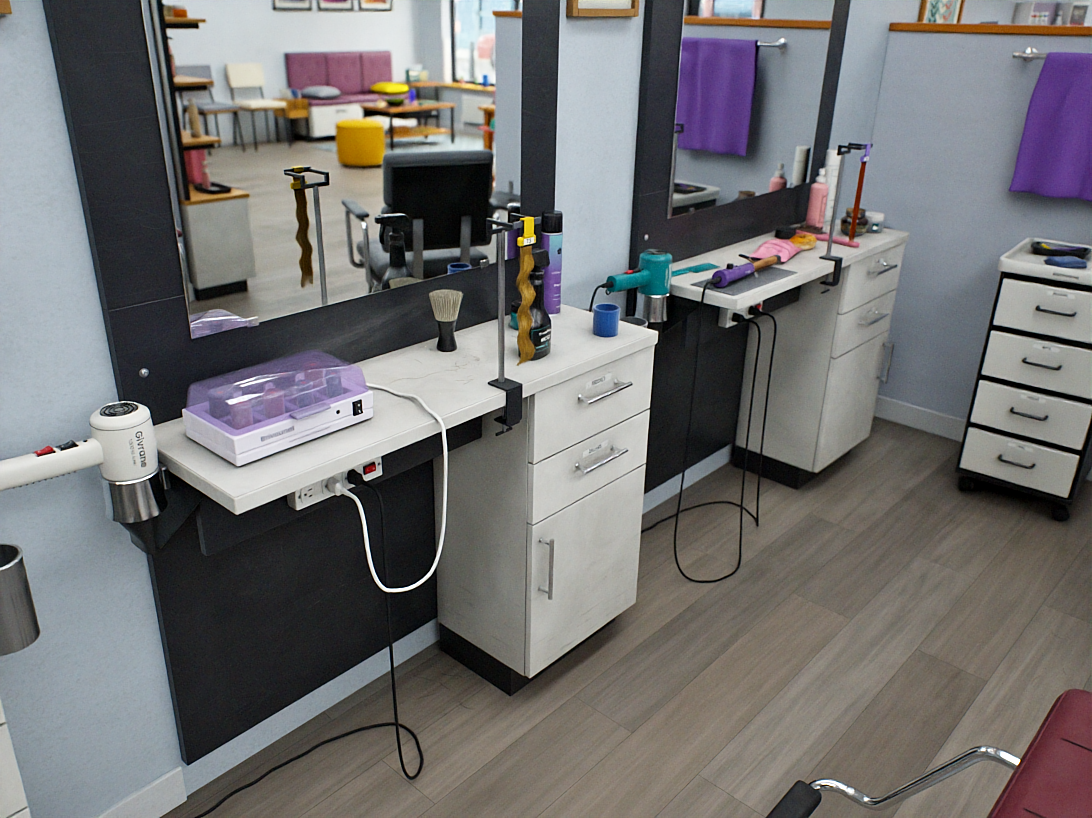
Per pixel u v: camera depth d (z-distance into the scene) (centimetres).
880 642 248.4
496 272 216.8
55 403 152.1
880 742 215.0
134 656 177.2
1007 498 322.9
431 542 227.3
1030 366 295.8
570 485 207.6
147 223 151.9
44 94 138.1
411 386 181.7
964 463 318.3
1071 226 317.8
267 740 209.4
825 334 299.9
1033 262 298.2
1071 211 316.6
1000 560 286.7
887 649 245.8
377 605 219.4
